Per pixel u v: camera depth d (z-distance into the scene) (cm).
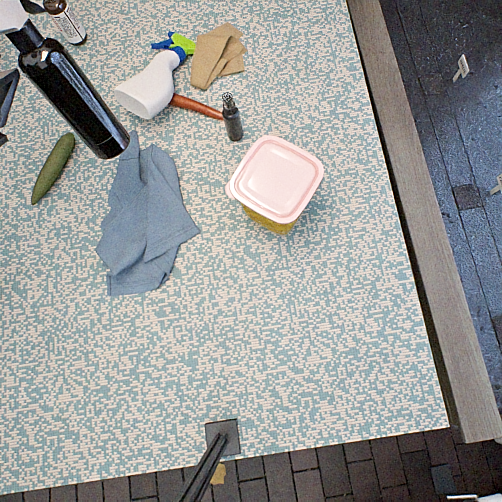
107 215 81.6
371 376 72.2
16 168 85.3
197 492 44.4
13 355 76.1
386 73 118.0
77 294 78.3
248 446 70.5
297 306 75.8
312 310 75.5
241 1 92.7
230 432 70.0
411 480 144.5
